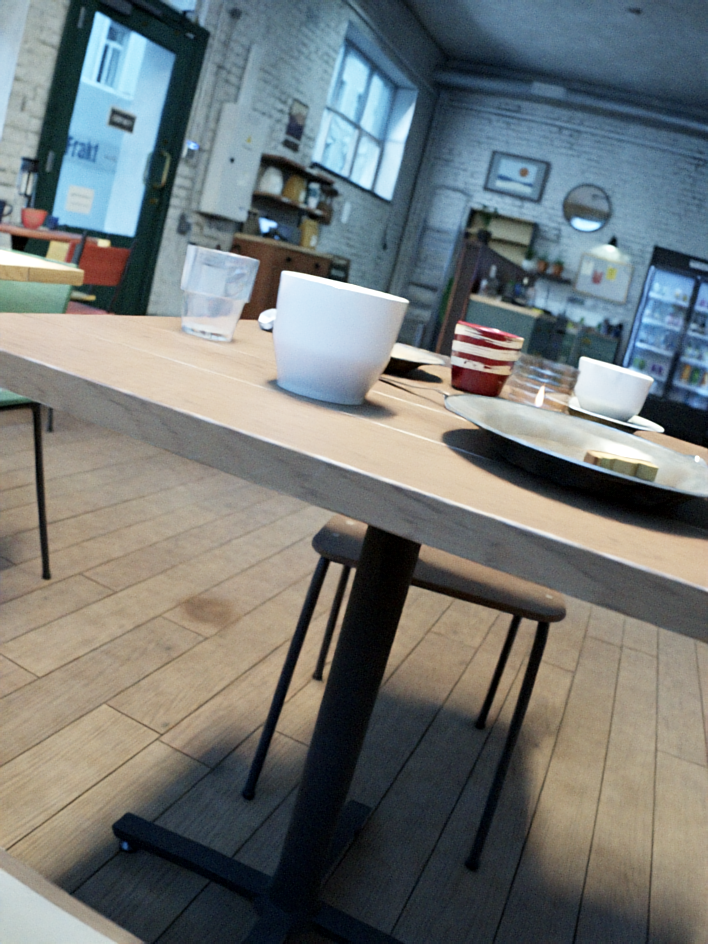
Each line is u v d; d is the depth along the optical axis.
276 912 0.886
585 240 8.314
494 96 8.395
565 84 8.078
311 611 1.131
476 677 1.802
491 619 2.167
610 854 1.239
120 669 1.455
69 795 1.075
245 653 1.651
